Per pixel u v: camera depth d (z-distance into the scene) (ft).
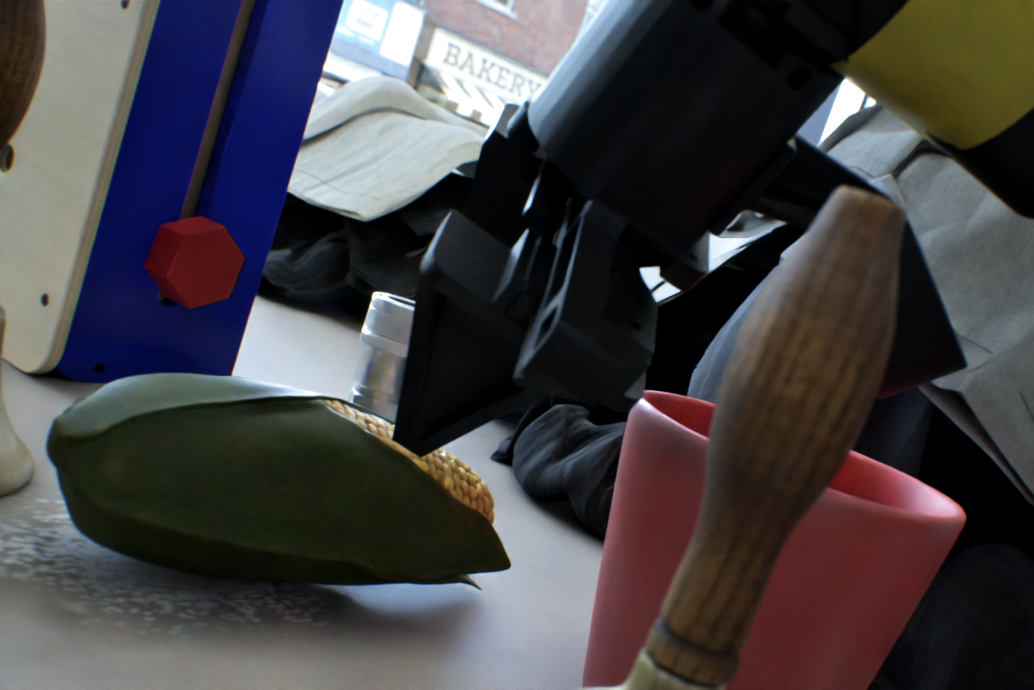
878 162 1.514
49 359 1.495
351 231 2.929
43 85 1.532
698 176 0.828
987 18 0.723
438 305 0.872
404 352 1.849
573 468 1.720
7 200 1.563
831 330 0.561
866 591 0.939
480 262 0.821
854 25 0.764
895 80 0.785
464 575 1.233
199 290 1.599
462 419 0.959
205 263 1.590
